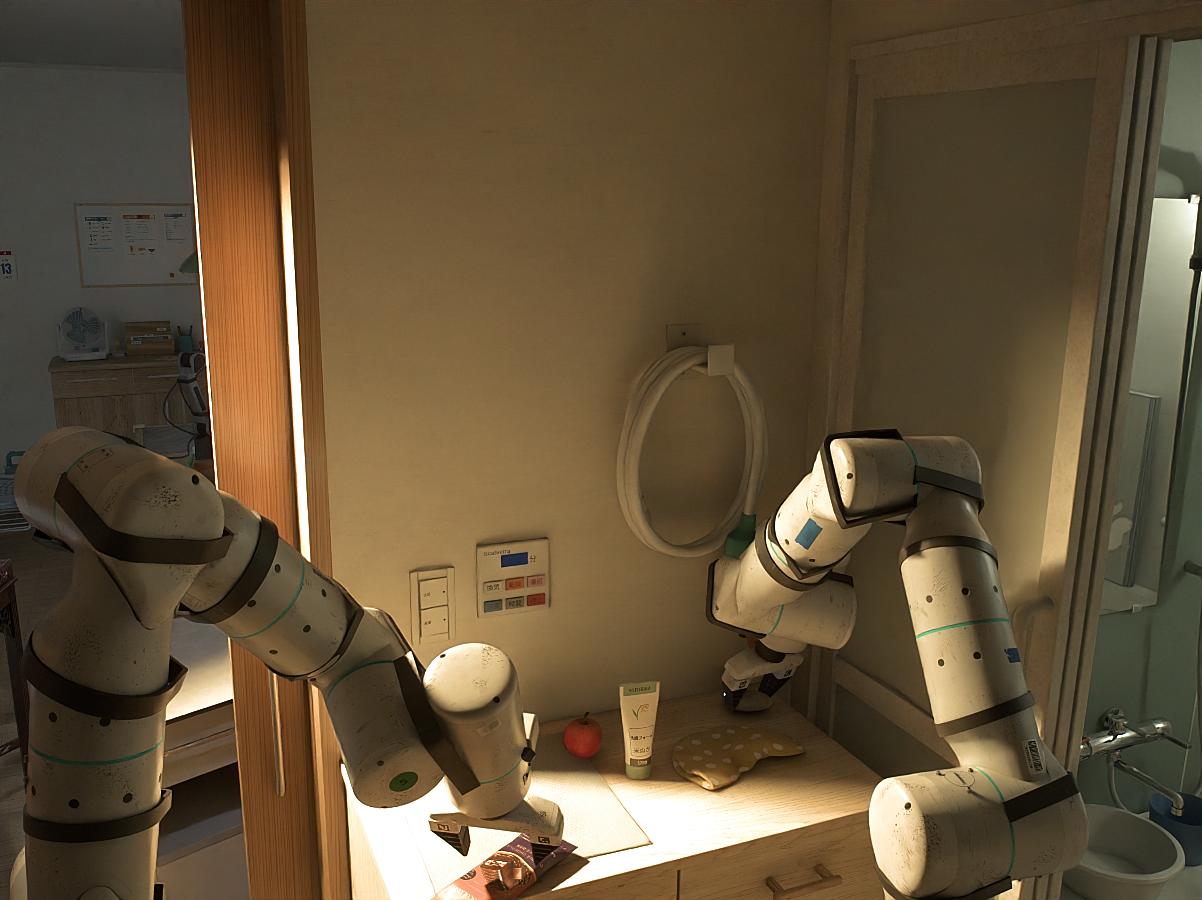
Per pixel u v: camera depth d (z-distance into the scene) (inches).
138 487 31.66
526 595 67.36
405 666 44.42
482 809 46.03
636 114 63.46
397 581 64.27
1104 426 52.69
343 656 42.88
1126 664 92.16
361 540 62.80
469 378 63.14
